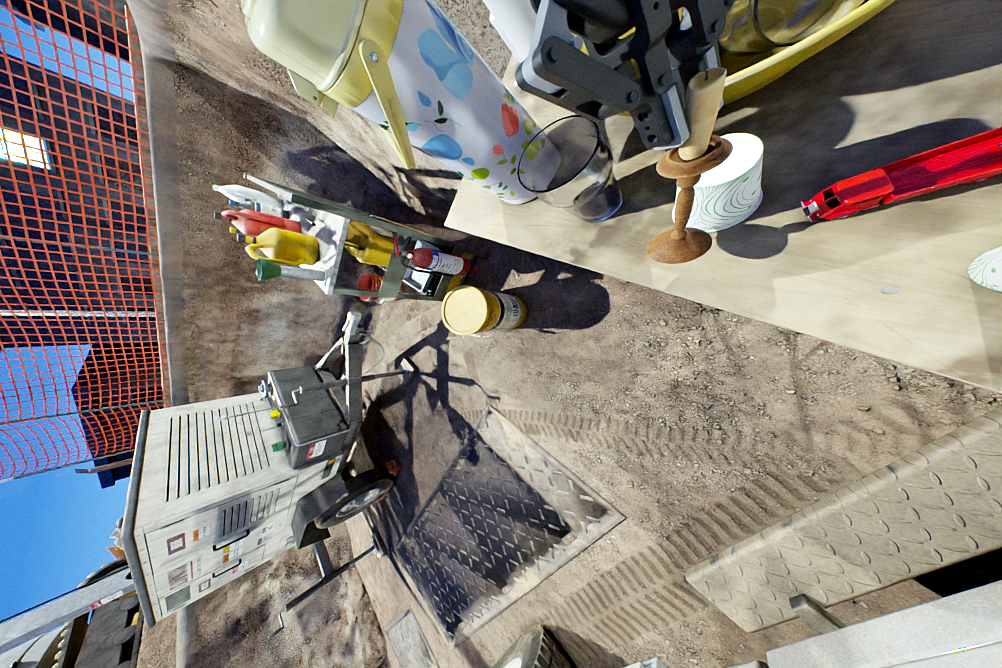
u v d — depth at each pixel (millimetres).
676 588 989
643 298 1041
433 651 2030
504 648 1556
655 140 153
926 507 430
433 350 1952
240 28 910
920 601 655
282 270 970
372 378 1916
